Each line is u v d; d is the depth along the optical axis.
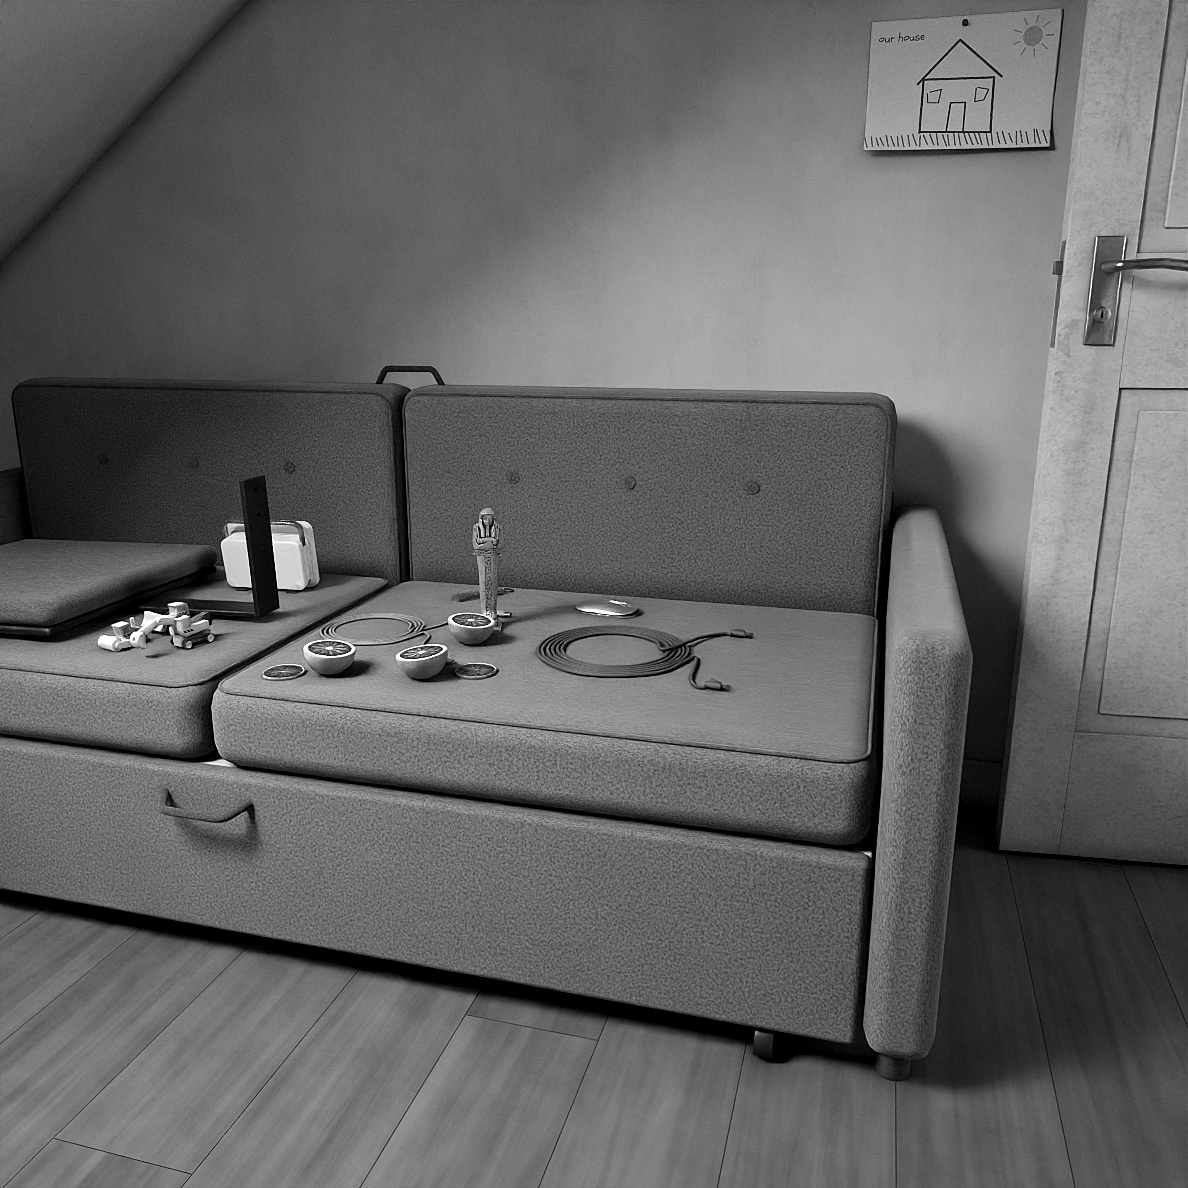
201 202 2.126
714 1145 1.179
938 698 1.103
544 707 1.316
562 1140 1.187
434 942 1.397
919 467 1.866
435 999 1.431
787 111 1.778
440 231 2.001
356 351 2.114
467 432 1.883
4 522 2.182
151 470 2.095
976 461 1.836
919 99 1.717
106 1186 1.125
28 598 1.568
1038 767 1.760
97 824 1.514
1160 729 1.714
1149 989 1.450
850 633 1.619
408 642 1.577
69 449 2.138
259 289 2.139
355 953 1.443
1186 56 1.464
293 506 2.024
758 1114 1.225
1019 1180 1.131
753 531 1.783
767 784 1.204
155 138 2.118
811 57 1.746
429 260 2.022
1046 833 1.788
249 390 1.995
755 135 1.801
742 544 1.794
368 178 2.015
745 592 1.814
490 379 2.049
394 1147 1.177
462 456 1.898
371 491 1.968
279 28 1.988
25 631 1.568
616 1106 1.238
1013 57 1.664
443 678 1.421
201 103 2.071
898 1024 1.213
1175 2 1.449
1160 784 1.732
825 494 1.733
